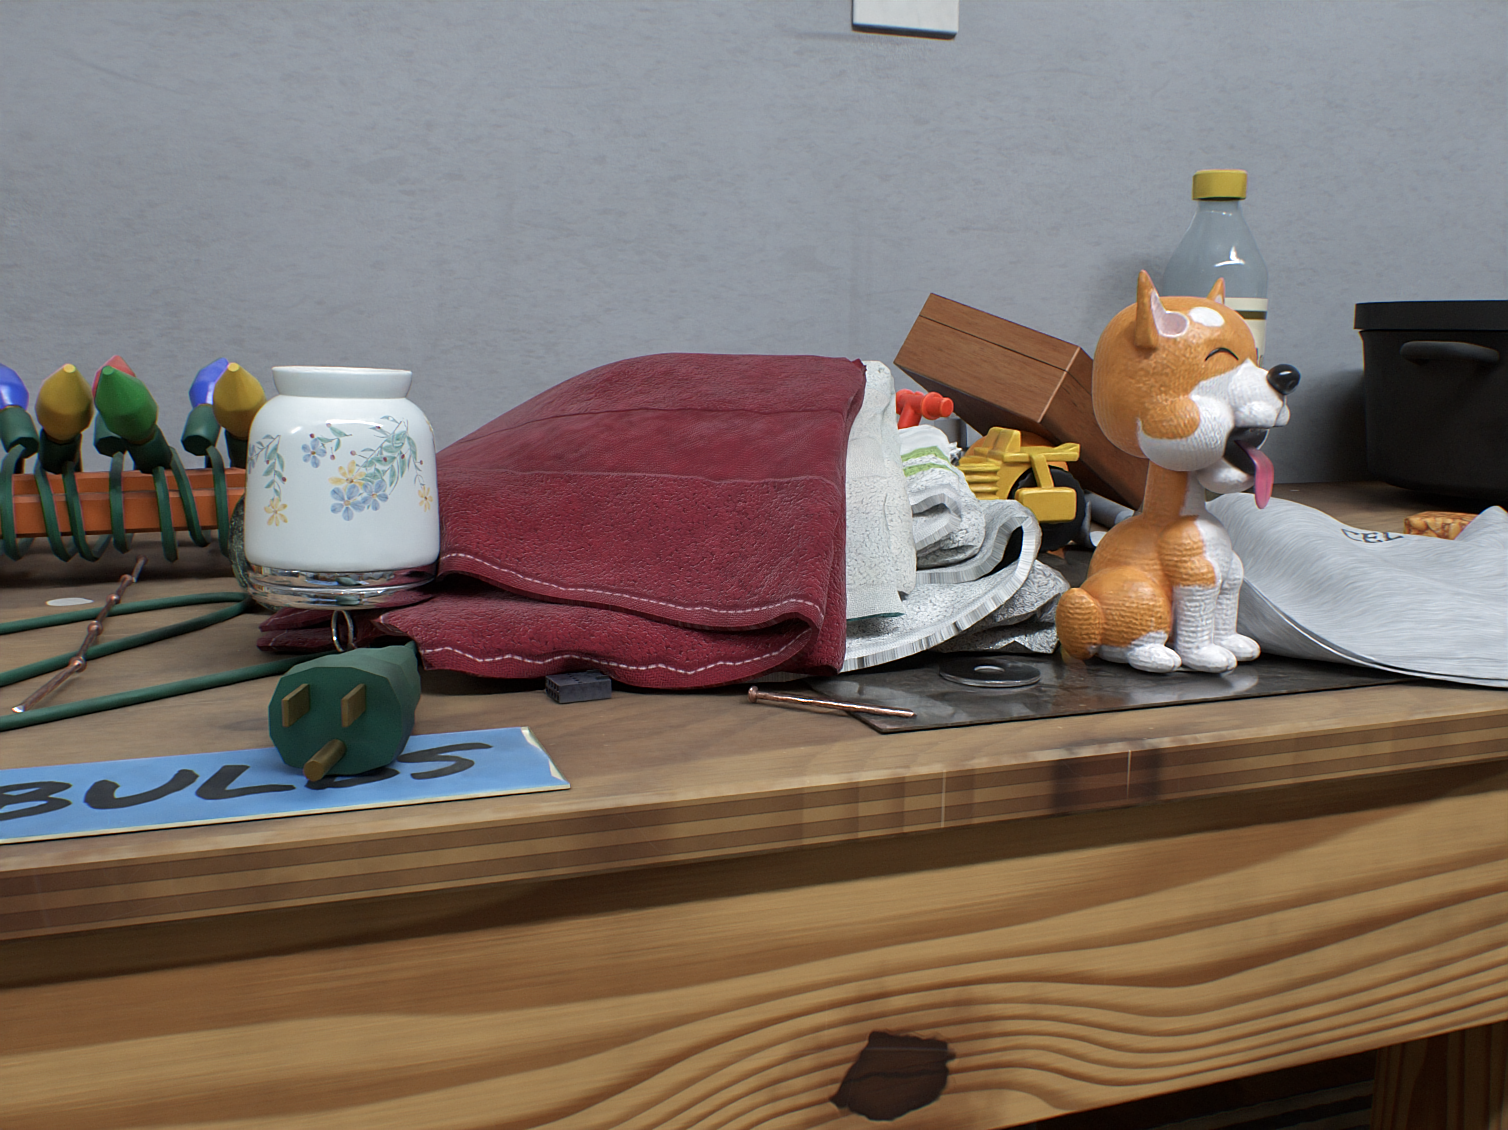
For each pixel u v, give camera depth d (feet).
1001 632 1.474
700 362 1.655
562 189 2.623
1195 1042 1.290
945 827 1.131
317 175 2.475
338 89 2.464
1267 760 1.232
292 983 0.998
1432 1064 1.684
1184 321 1.348
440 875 0.995
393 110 2.500
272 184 2.452
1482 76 3.305
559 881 1.054
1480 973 1.403
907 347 2.535
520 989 1.057
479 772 1.072
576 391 1.658
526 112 2.579
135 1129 0.976
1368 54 3.185
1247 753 1.223
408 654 1.216
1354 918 1.332
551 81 2.585
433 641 1.306
